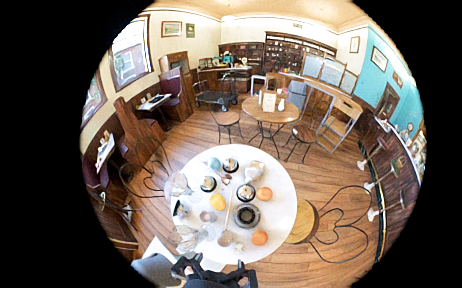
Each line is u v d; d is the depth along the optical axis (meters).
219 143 1.569
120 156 0.919
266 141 1.647
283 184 0.426
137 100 1.180
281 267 0.450
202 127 1.840
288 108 0.953
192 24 1.291
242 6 1.246
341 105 1.014
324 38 1.883
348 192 0.979
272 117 0.806
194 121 1.984
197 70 2.830
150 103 1.200
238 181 0.430
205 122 1.958
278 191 0.403
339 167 1.305
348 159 1.420
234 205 0.354
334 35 1.526
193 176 0.424
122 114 0.549
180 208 0.267
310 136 1.106
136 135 0.891
